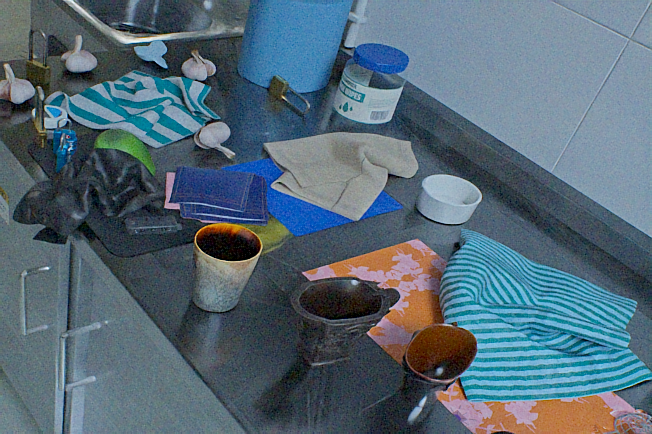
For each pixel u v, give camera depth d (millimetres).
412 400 900
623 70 1166
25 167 1137
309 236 1127
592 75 1207
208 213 1104
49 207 1037
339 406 882
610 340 981
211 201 1123
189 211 1107
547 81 1272
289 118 1397
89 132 1242
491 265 1070
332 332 851
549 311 1014
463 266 1046
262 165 1254
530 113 1315
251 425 839
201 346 917
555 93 1267
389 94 1357
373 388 914
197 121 1306
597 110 1218
